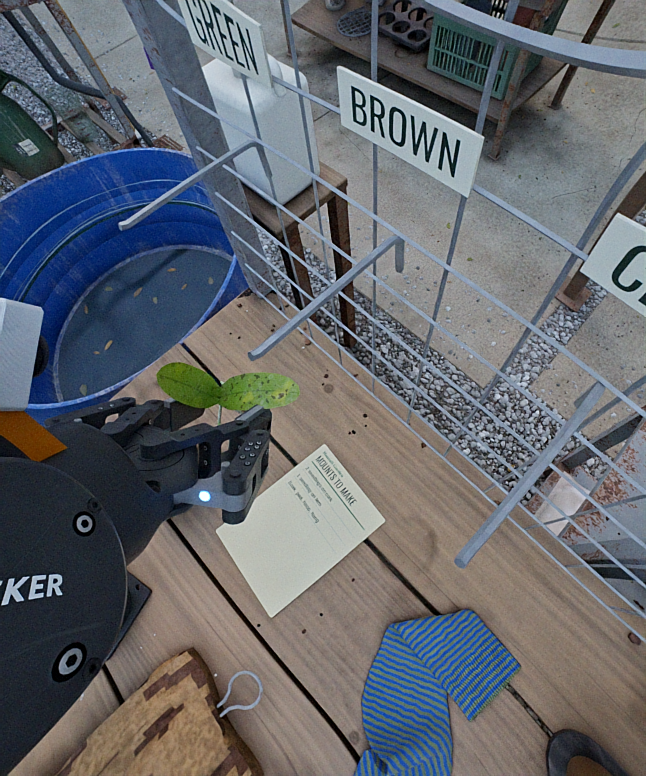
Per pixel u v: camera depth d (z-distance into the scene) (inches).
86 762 13.91
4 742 3.15
